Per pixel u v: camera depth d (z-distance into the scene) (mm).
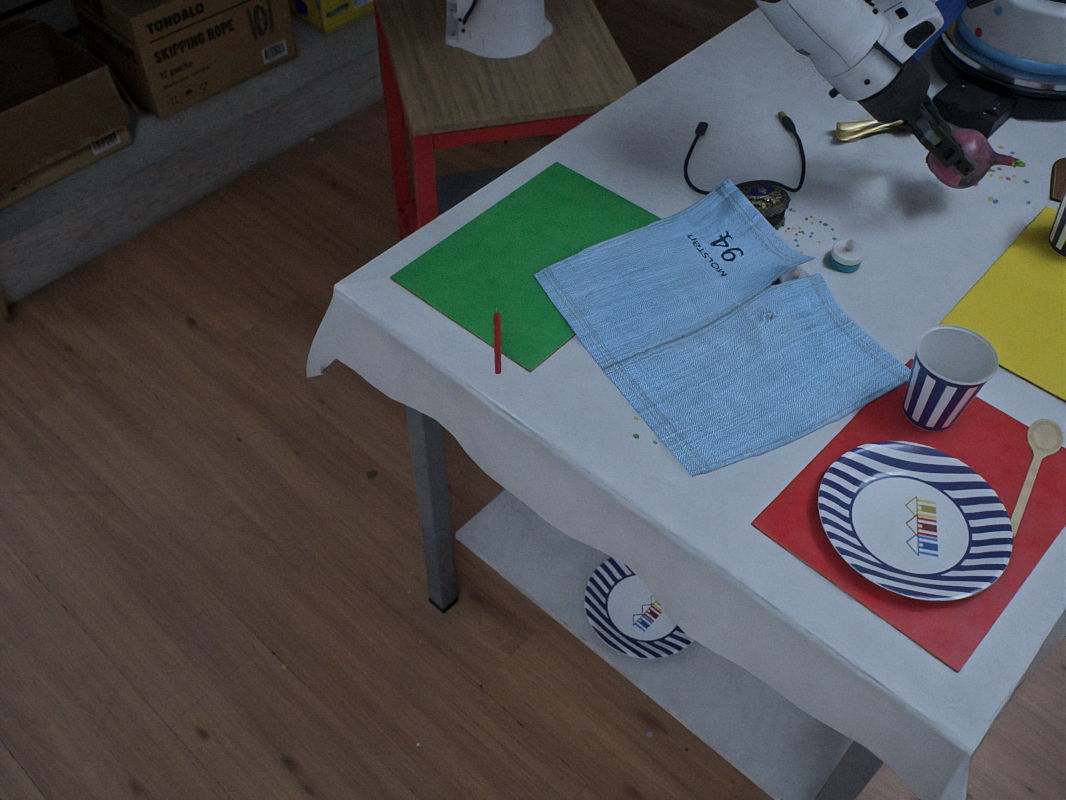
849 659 882
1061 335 1132
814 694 938
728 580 942
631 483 998
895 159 1345
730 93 1439
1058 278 1193
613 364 1096
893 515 972
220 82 2454
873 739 925
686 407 1058
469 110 1594
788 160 1340
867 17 1084
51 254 2213
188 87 2396
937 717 847
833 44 1085
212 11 2330
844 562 938
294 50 2562
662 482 999
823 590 924
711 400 1065
